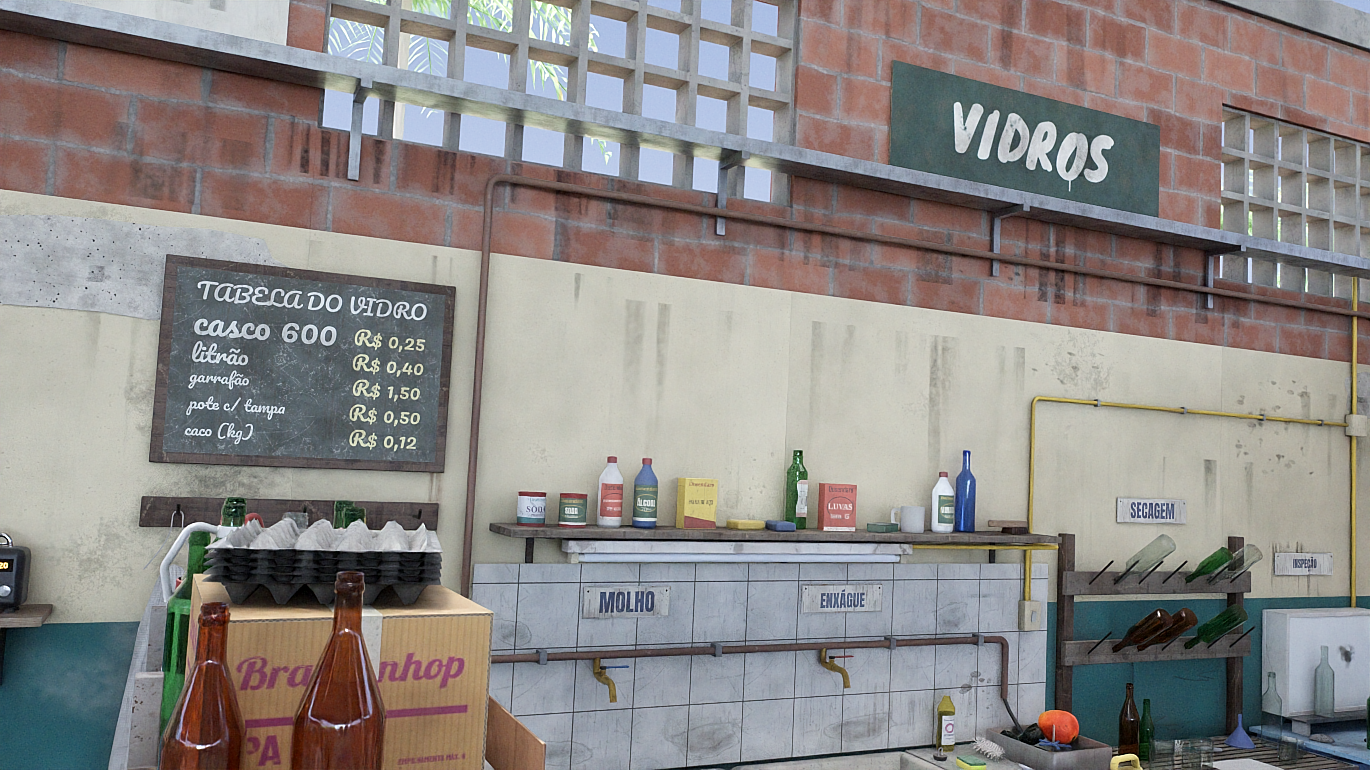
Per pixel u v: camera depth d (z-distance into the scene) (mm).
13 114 2719
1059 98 4295
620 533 3116
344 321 3014
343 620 1138
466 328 3186
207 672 1075
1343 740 4411
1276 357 4779
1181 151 4591
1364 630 4780
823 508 3563
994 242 4076
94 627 2733
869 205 3865
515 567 3210
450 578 3134
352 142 3051
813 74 3784
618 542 3128
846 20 3856
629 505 3390
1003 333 4095
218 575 1168
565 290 3328
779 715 3583
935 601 3887
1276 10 4861
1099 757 3627
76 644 2715
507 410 3230
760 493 3600
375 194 3102
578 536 3059
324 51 3080
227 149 2934
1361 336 5074
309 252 3001
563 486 3297
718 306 3561
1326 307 4873
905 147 3933
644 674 3377
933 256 3983
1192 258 4592
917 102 3966
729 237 3607
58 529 2709
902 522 3720
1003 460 4068
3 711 2641
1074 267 4206
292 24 3023
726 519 3539
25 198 2709
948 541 3637
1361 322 5078
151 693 1420
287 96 3008
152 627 1971
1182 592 4356
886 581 3796
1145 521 4368
